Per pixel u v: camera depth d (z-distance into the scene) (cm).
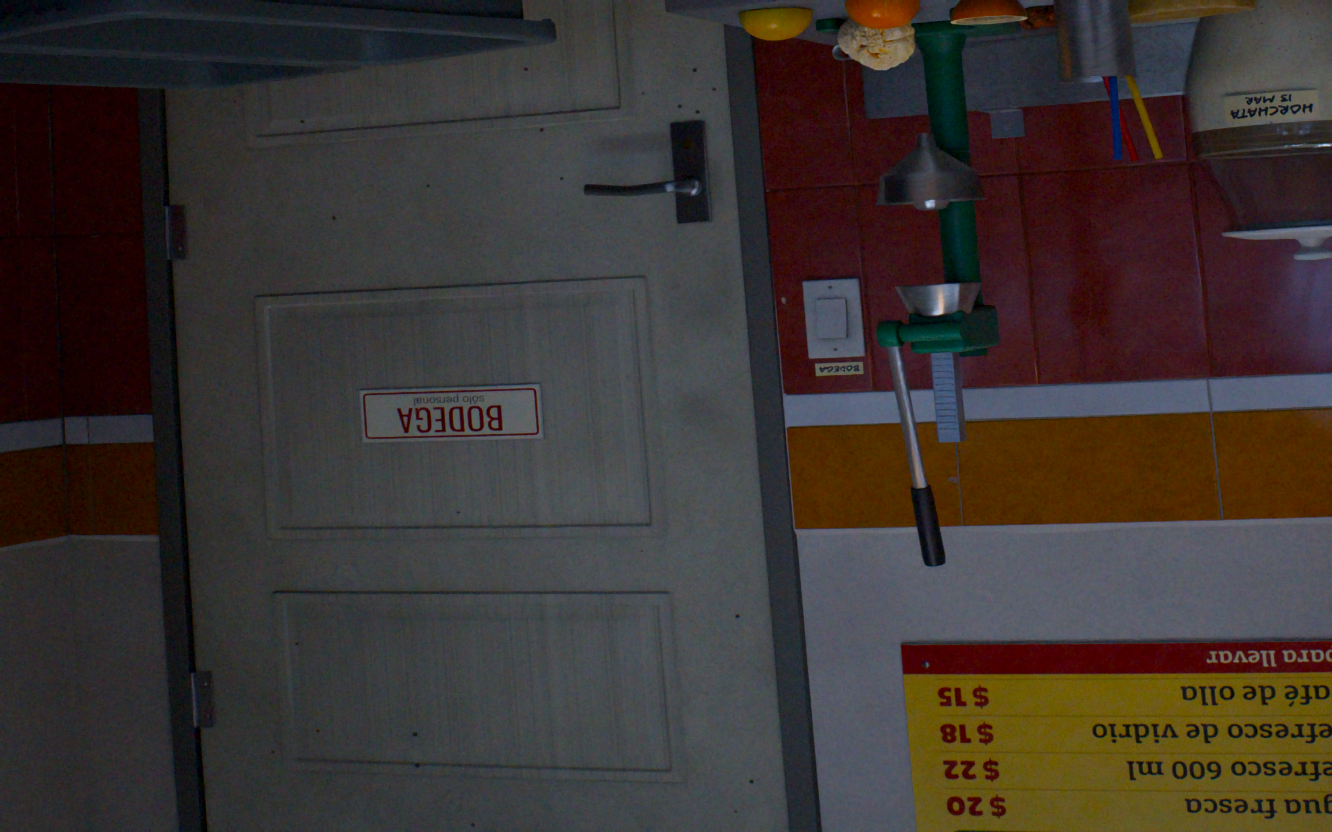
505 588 289.7
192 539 305.3
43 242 316.0
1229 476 262.4
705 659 279.9
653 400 286.2
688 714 279.6
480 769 287.0
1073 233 272.2
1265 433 261.8
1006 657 267.8
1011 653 267.7
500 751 286.5
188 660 302.2
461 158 299.7
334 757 294.2
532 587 288.5
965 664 269.3
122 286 313.7
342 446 299.3
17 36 207.1
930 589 272.6
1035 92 271.0
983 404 272.8
